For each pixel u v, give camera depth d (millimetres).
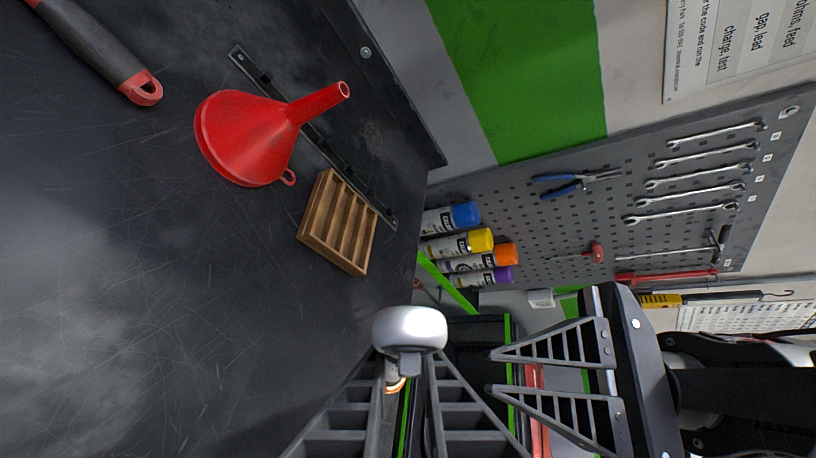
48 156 211
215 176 306
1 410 176
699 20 454
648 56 505
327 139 434
